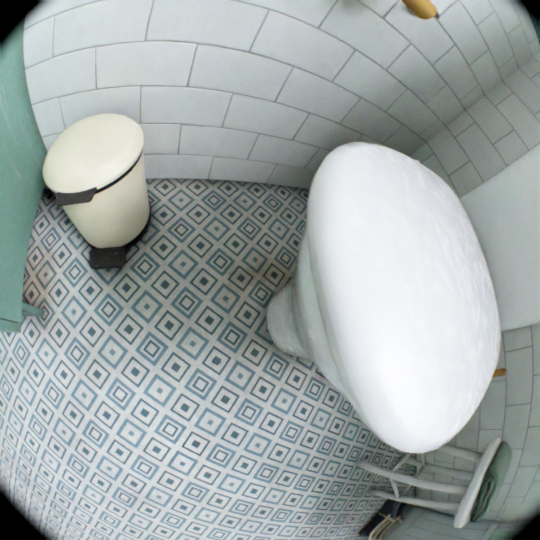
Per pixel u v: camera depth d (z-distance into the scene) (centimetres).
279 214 69.9
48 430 20.1
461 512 13.0
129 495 23.2
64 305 34.2
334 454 49.3
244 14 19.3
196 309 49.4
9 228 18.2
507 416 31.3
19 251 22.2
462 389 13.3
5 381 16.8
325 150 60.5
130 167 28.4
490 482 14.8
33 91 11.8
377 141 58.6
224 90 35.3
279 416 48.2
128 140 26.6
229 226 60.6
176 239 52.7
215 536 25.3
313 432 49.8
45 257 34.0
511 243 29.2
